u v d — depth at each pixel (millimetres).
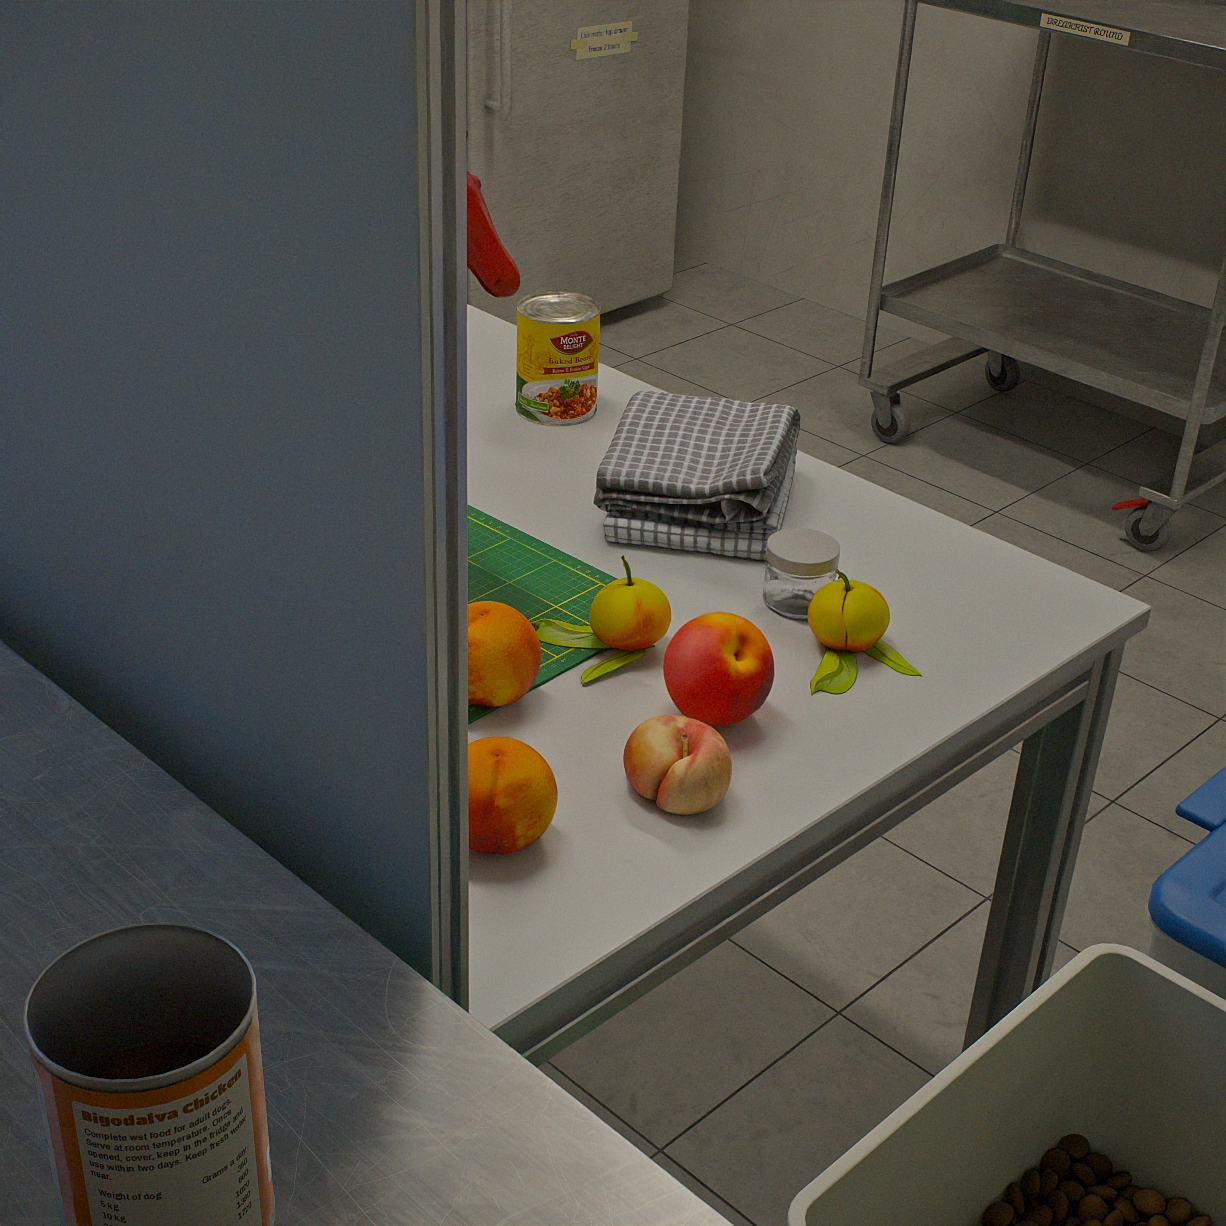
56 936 763
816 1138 1866
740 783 1147
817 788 1146
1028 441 3388
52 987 593
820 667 1265
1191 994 821
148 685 1017
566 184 3522
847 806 1138
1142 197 3317
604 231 3655
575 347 1569
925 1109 756
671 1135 1862
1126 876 2263
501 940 1009
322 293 750
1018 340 3112
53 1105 565
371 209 704
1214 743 2531
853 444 3345
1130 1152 878
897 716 1221
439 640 792
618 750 1174
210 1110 569
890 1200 765
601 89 3487
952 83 3527
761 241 4033
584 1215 646
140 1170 569
